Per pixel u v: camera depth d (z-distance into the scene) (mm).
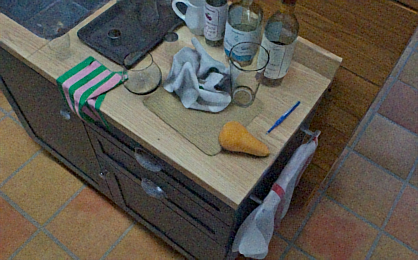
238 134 862
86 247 1688
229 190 862
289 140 971
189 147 917
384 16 879
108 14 1127
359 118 1140
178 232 1413
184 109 969
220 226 1071
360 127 2080
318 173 1454
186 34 1115
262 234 1063
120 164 1264
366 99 1076
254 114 969
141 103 979
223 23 1025
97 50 1069
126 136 1063
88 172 1637
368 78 1023
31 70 1152
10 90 1502
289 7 833
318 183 1499
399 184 1907
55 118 1379
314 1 965
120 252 1682
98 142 1231
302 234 1755
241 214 1042
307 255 1707
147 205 1420
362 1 888
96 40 1085
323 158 1374
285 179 1004
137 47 1077
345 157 1980
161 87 1003
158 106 971
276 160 1044
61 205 1786
